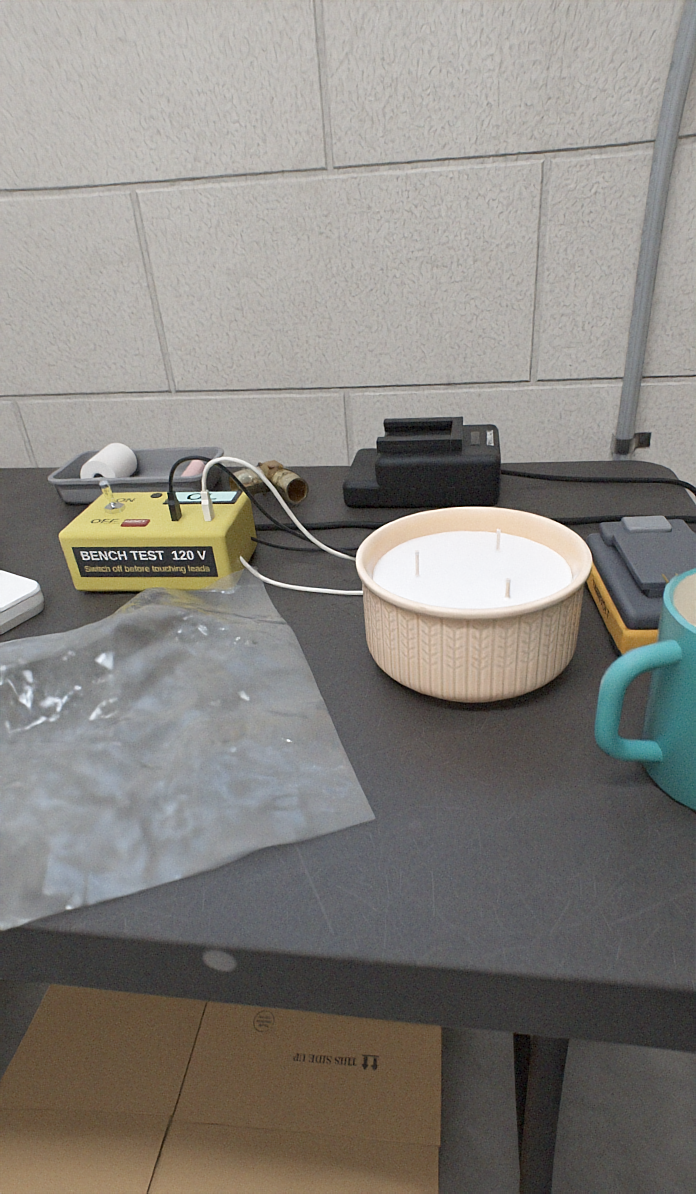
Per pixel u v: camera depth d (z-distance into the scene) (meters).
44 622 0.520
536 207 0.659
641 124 0.617
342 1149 0.742
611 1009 0.273
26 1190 0.746
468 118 0.630
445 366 0.746
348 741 0.387
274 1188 0.720
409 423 0.692
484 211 0.666
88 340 0.784
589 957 0.273
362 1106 0.775
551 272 0.686
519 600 0.392
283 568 0.572
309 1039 0.840
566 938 0.280
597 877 0.304
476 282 0.700
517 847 0.319
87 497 0.709
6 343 0.798
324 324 0.740
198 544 0.516
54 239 0.732
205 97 0.649
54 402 0.828
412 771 0.364
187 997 0.312
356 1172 0.725
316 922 0.293
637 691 0.409
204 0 0.617
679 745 0.319
